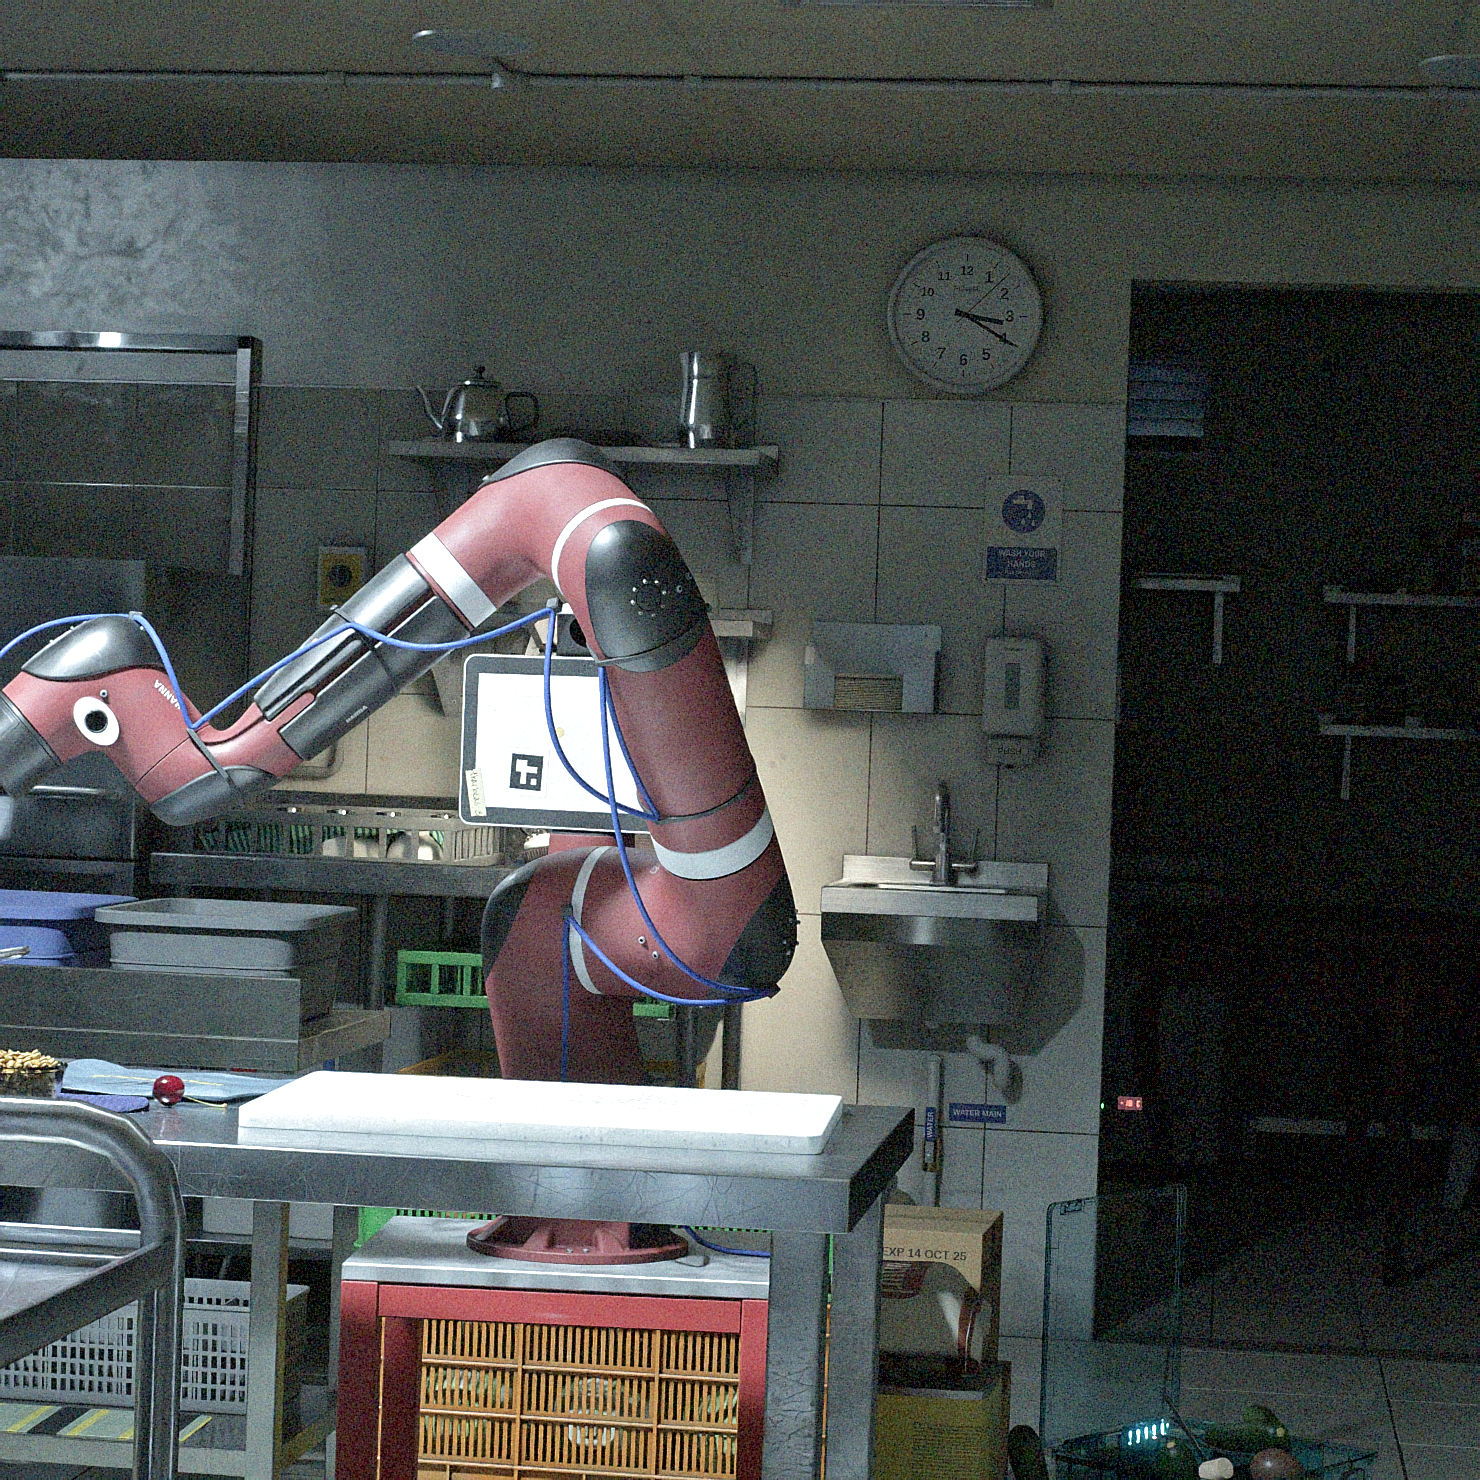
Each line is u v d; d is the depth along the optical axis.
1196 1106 9.396
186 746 3.087
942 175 6.968
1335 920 8.117
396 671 3.099
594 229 7.063
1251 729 10.102
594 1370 4.213
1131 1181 9.425
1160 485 10.137
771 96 6.191
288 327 7.149
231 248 7.166
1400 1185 7.756
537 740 3.395
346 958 7.131
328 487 7.136
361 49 5.886
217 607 6.901
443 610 3.090
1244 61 5.699
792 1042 7.007
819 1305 2.604
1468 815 10.018
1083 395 6.930
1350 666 9.830
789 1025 7.007
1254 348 10.101
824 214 7.000
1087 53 5.685
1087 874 6.927
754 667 7.017
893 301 6.936
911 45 5.675
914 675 6.847
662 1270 3.285
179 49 5.943
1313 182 6.869
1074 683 6.931
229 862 6.424
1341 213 6.862
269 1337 4.666
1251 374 10.102
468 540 3.093
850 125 6.463
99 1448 4.699
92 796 6.382
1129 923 9.423
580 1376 4.309
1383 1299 7.576
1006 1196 6.949
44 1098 1.913
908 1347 4.608
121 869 6.432
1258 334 10.099
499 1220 3.426
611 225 7.059
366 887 6.389
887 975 6.689
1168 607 10.134
